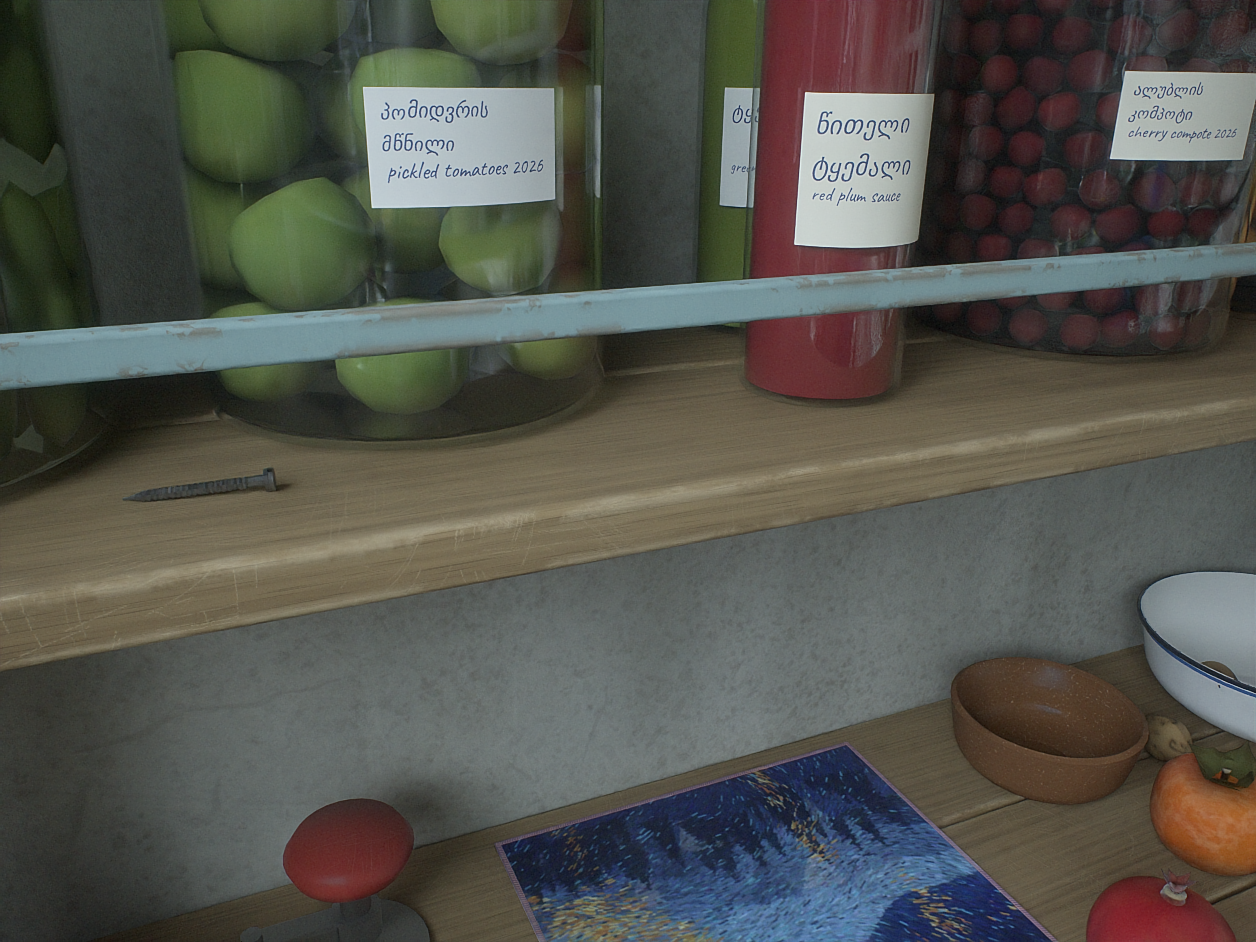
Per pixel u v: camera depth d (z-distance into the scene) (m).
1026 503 0.763
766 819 0.659
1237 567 0.904
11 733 0.512
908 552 0.729
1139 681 0.821
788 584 0.692
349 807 0.543
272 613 0.273
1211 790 0.606
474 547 0.291
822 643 0.724
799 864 0.622
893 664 0.762
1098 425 0.383
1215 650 0.841
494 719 0.630
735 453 0.346
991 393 0.417
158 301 0.474
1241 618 0.851
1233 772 0.618
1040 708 0.742
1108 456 0.390
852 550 0.706
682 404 0.396
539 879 0.607
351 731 0.591
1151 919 0.508
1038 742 0.728
